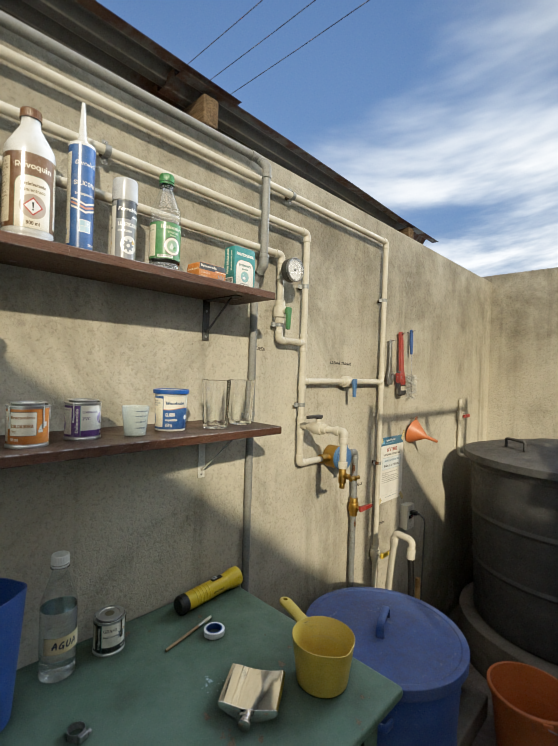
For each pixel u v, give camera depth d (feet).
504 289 9.087
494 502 6.406
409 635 3.785
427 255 6.857
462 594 7.528
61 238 2.800
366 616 4.054
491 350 9.253
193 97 3.835
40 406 2.233
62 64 2.771
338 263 5.078
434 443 7.286
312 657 2.462
